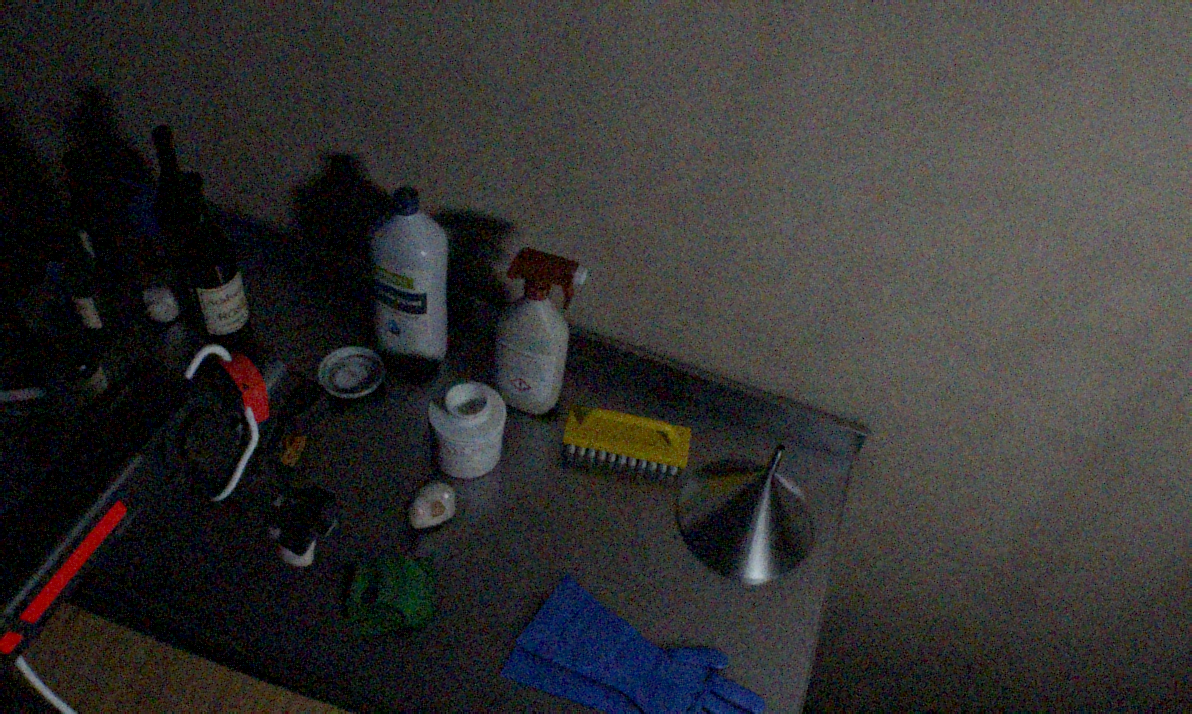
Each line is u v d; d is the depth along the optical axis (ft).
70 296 3.968
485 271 4.135
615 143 3.394
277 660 3.092
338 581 3.331
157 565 3.250
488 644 3.244
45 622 1.656
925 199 3.091
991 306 3.301
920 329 3.502
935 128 2.888
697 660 3.256
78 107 4.303
